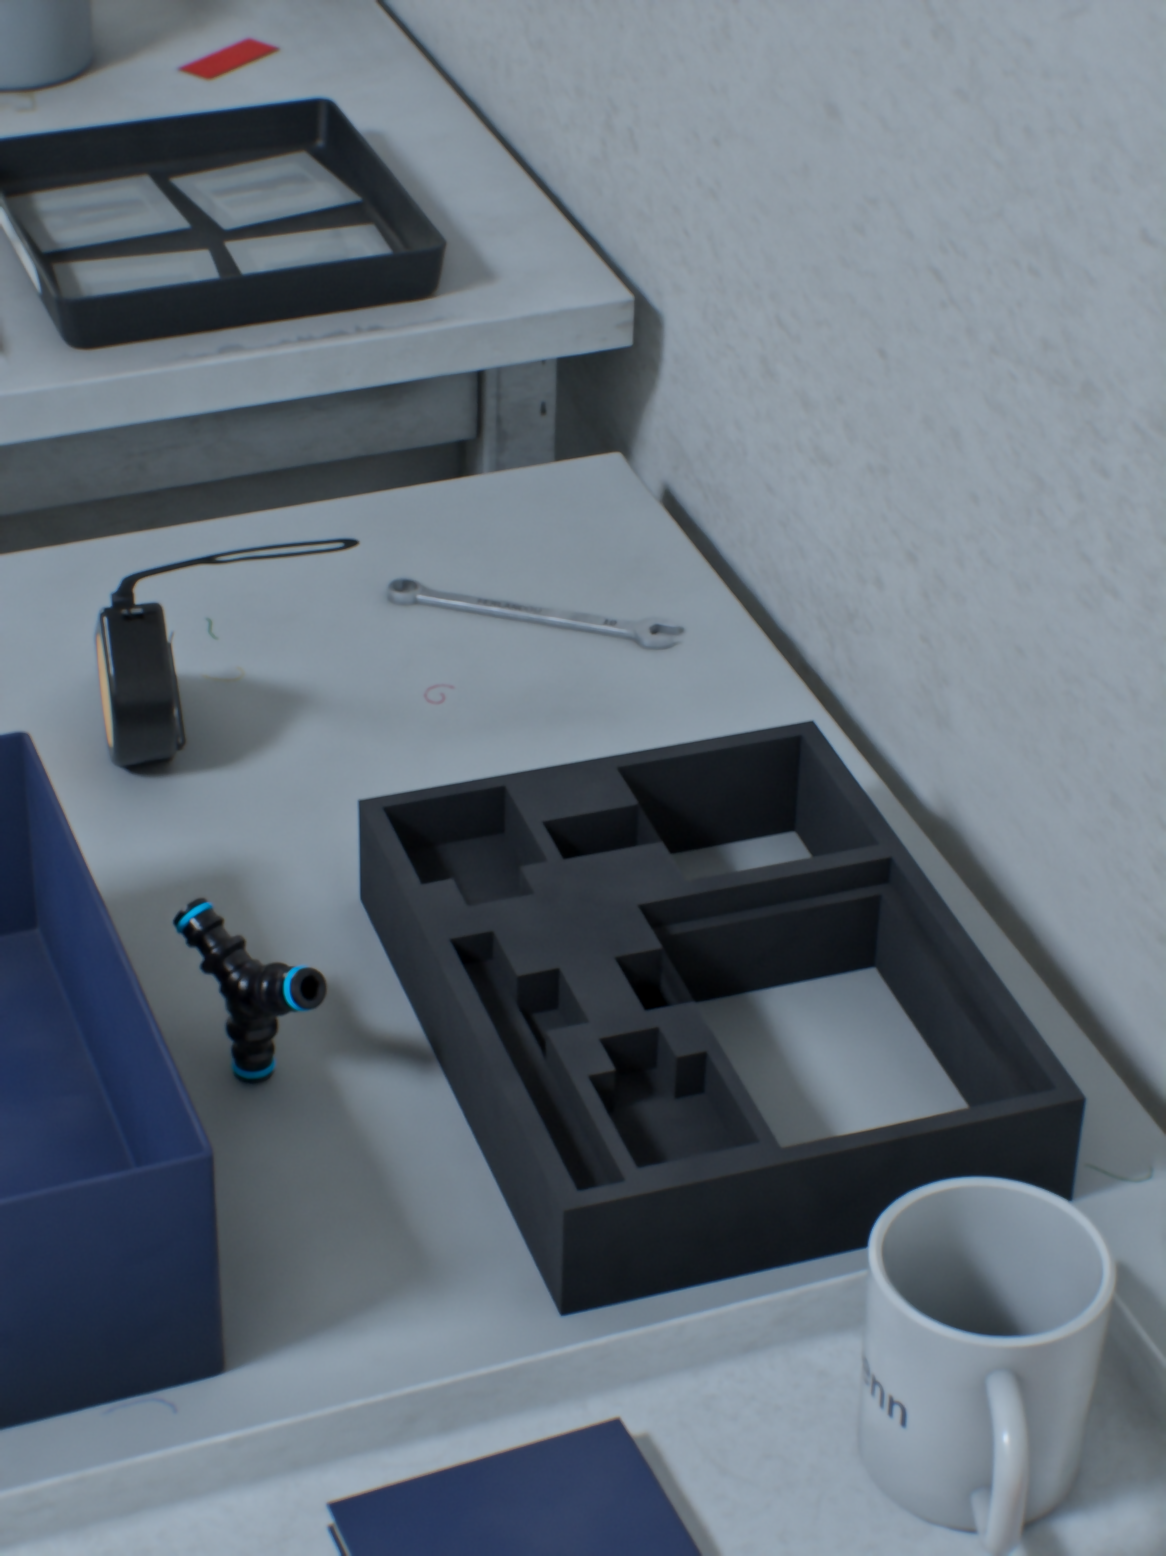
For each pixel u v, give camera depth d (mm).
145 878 1391
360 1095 1278
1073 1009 1397
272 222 1728
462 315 1651
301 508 1649
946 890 1397
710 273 1626
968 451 1392
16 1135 1248
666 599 1586
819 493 1550
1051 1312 1118
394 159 1804
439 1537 1071
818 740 1398
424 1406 1112
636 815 1359
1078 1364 1060
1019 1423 1030
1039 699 1373
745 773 1403
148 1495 1087
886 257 1432
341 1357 1160
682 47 1606
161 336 1621
